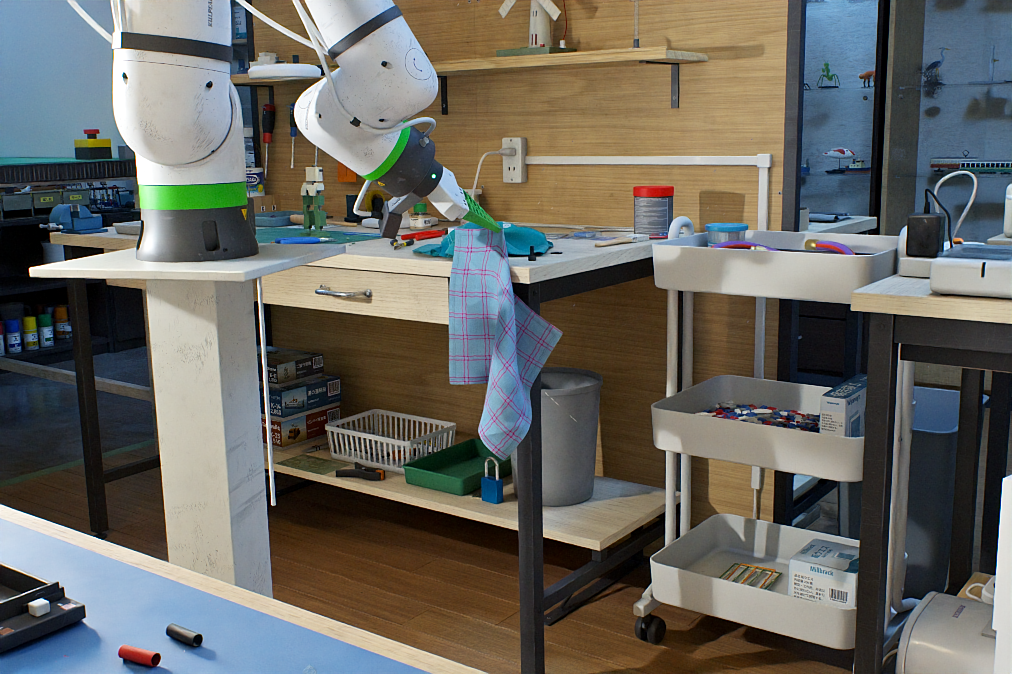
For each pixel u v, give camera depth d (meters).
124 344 4.803
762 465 1.774
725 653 1.960
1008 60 3.643
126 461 3.177
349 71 1.412
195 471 1.451
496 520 2.097
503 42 2.354
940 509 2.072
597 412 2.157
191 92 1.180
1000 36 3.363
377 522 2.645
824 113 4.036
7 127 3.394
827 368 3.851
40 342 4.560
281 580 2.316
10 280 4.651
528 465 1.763
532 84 2.328
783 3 1.980
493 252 1.715
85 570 0.490
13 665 0.403
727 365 2.167
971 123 3.743
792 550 2.087
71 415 3.709
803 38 1.983
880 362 1.391
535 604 1.808
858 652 1.474
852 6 3.854
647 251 1.965
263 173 2.869
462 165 2.475
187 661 0.404
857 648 1.474
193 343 1.414
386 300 1.882
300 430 2.587
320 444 2.573
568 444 2.114
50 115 3.244
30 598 0.432
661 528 2.162
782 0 1.981
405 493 2.240
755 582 2.010
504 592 2.234
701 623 2.079
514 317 1.676
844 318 3.785
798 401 2.030
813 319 3.852
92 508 2.552
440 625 2.092
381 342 2.717
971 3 3.681
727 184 2.103
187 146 1.198
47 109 3.248
